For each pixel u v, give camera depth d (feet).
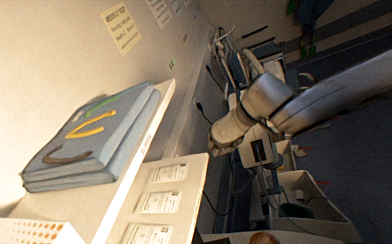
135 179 2.925
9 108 2.135
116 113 1.841
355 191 5.387
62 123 2.554
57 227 1.112
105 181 1.460
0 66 2.147
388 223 4.928
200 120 5.801
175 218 2.131
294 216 3.463
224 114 7.923
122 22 3.890
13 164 2.063
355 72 1.410
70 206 1.515
